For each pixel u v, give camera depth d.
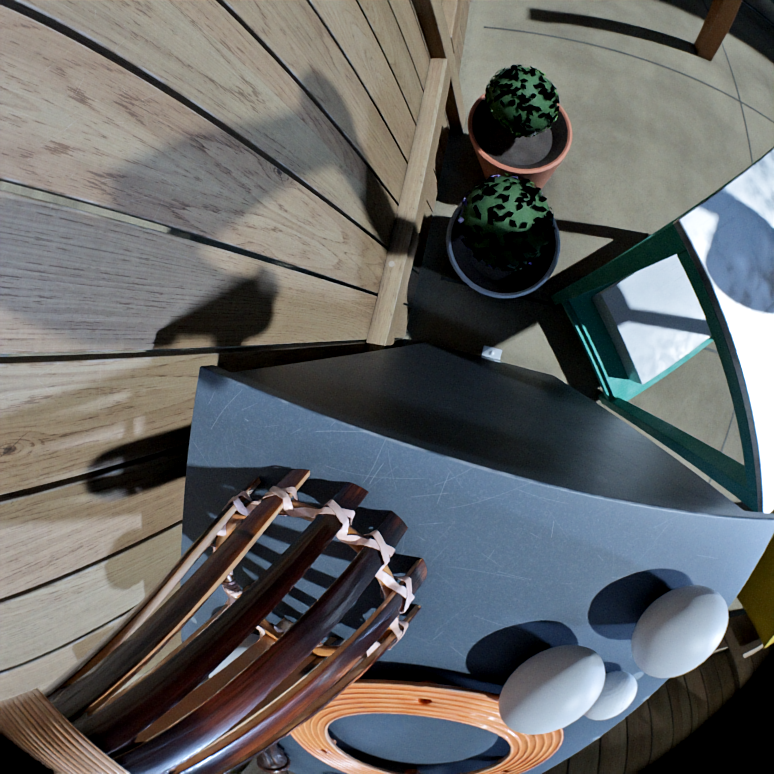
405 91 0.662
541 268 0.800
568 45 0.977
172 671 0.074
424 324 1.178
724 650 0.326
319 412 0.213
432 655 0.177
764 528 0.095
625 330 0.740
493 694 0.143
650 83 0.860
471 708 0.143
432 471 0.186
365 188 0.603
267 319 0.435
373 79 0.520
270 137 0.348
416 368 0.538
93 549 0.236
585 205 0.990
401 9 0.538
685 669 0.062
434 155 0.812
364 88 0.511
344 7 0.381
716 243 0.231
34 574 0.173
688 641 0.072
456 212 0.854
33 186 0.156
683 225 0.246
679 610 0.092
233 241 0.345
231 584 0.200
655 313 0.709
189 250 0.295
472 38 1.117
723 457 0.309
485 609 0.168
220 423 0.238
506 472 0.173
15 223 0.151
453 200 1.151
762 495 0.183
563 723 0.086
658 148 0.874
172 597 0.110
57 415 0.203
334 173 0.492
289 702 0.085
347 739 0.194
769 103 0.584
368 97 0.522
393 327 0.817
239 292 0.374
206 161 0.282
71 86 0.152
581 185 0.993
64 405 0.208
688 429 0.827
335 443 0.207
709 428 0.791
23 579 0.161
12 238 0.152
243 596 0.116
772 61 0.487
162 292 0.279
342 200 0.537
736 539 0.107
